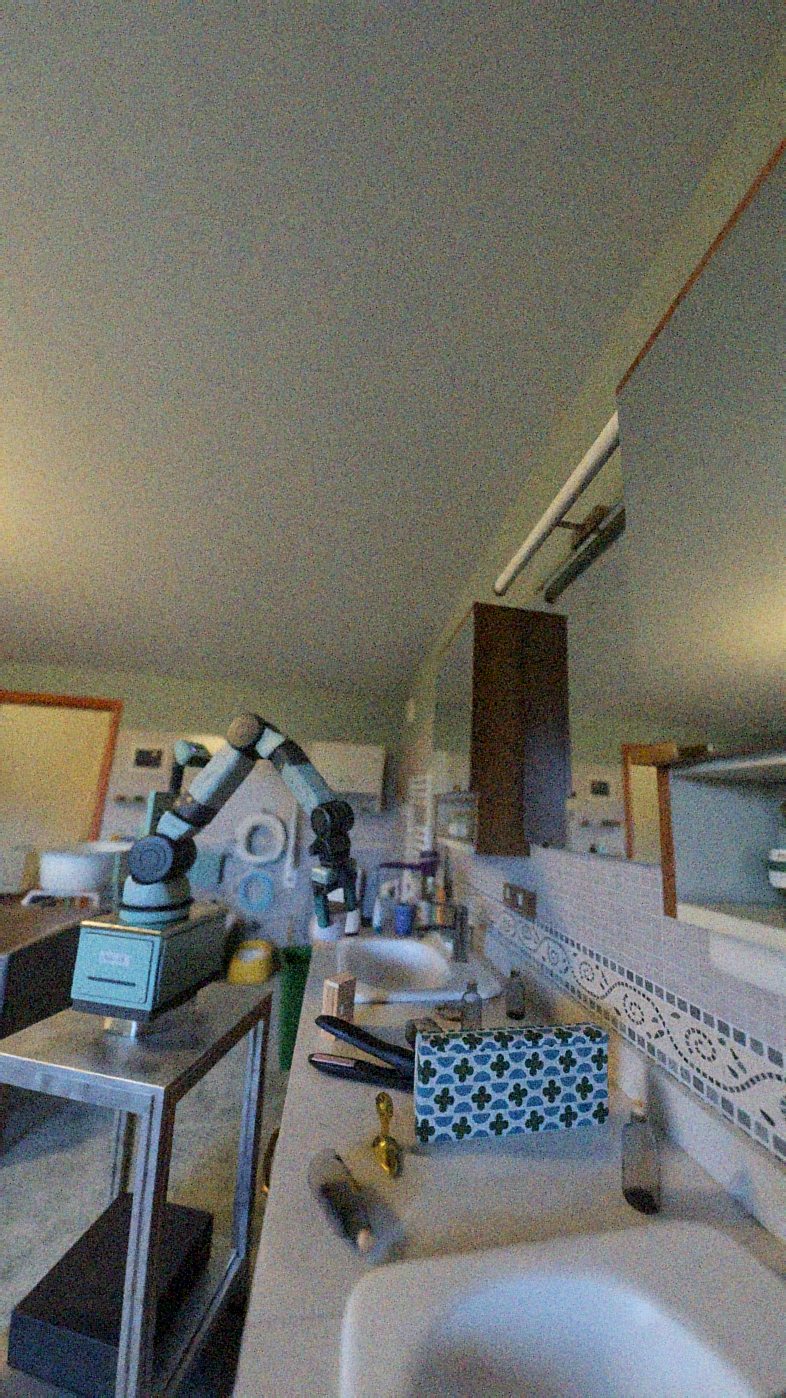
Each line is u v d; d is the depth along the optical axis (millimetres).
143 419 1084
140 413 1066
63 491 1354
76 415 1073
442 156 605
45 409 1056
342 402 1022
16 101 543
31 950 1420
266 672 3171
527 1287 330
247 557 1700
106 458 1215
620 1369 306
